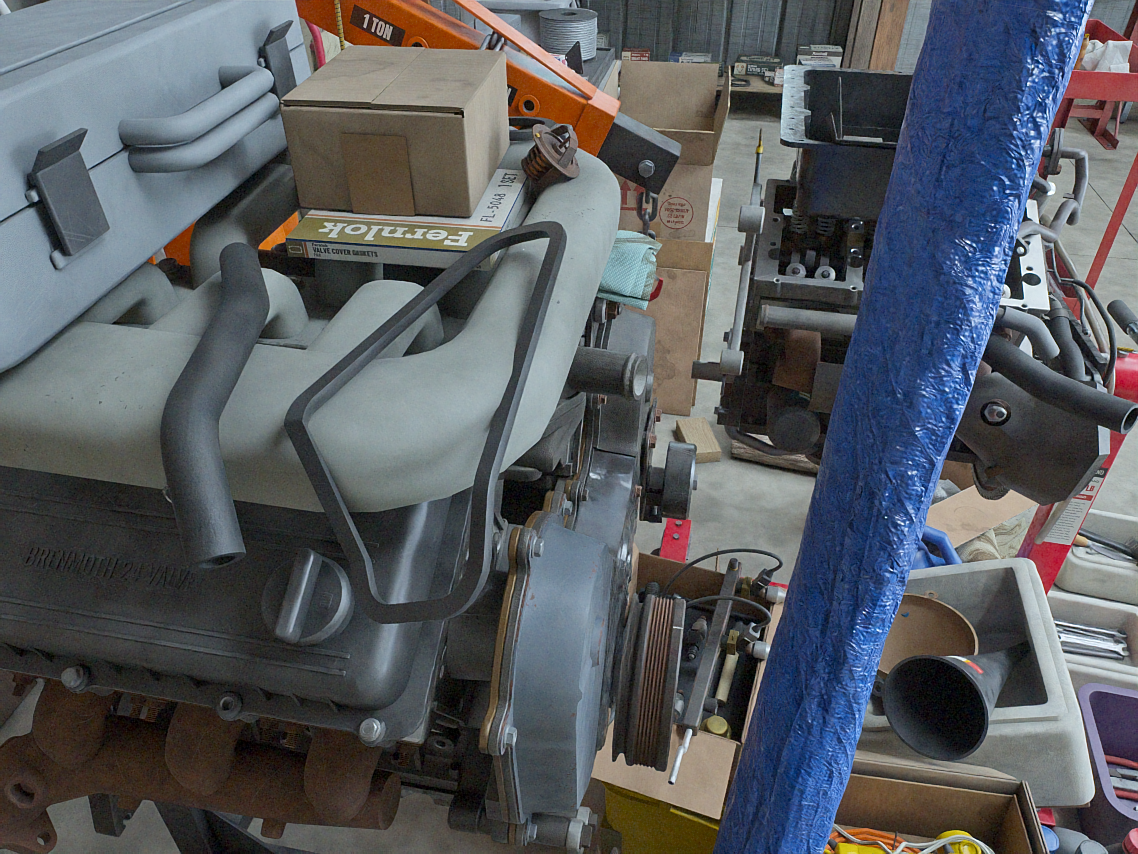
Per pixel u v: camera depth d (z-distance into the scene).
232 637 0.512
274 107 0.611
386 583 0.519
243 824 1.376
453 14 5.221
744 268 1.081
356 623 0.510
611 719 1.085
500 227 0.621
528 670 0.519
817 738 0.655
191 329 0.525
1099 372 1.158
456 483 0.453
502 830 0.643
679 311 2.397
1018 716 1.213
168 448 0.381
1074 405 0.949
